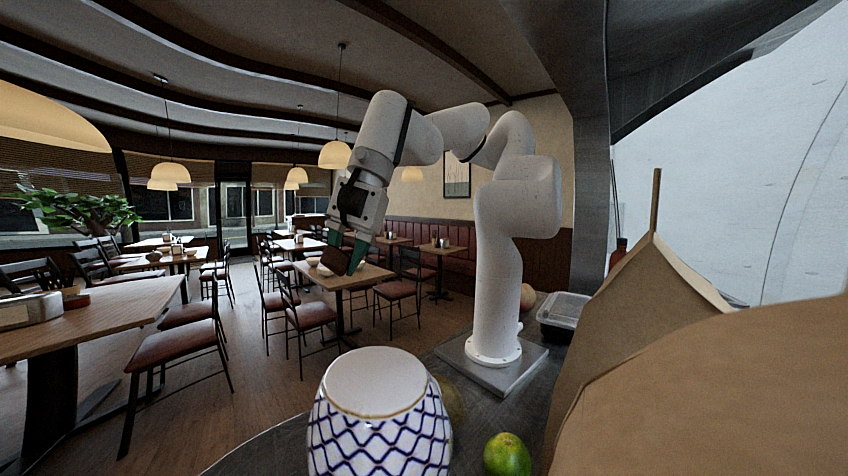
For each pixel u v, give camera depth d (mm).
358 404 131
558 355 465
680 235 1268
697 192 1219
